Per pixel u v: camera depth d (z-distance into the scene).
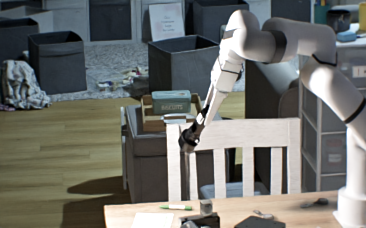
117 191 5.579
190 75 7.048
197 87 7.097
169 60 6.963
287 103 4.938
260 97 5.380
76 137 6.457
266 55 2.746
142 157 4.988
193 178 3.344
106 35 8.718
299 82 4.870
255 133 3.334
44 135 6.507
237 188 4.826
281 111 4.947
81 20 8.658
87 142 6.361
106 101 7.184
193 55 7.022
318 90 2.784
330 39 2.827
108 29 8.707
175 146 3.298
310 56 2.858
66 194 5.551
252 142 3.341
